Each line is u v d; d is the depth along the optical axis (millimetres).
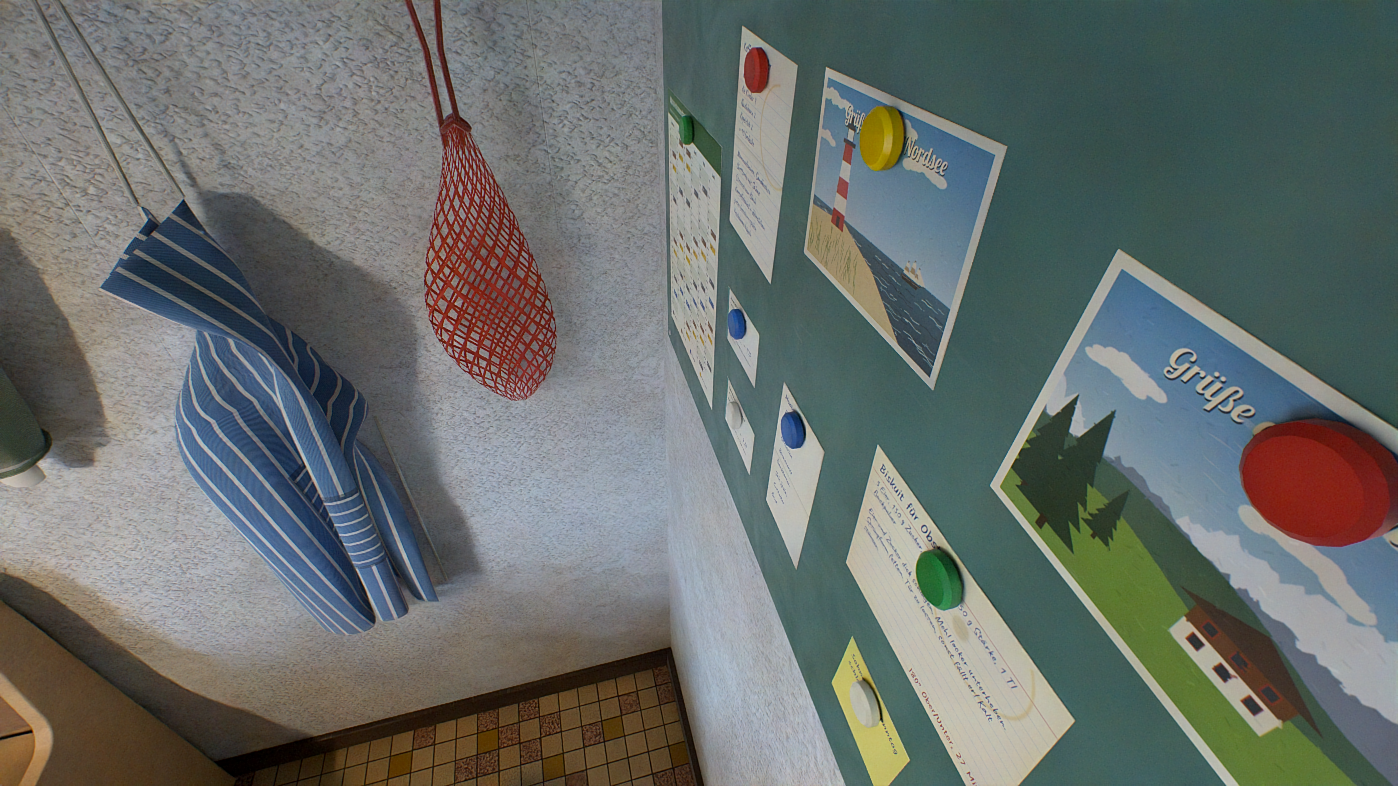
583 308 943
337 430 887
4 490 874
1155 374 168
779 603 559
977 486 252
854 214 315
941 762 316
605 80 751
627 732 1575
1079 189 183
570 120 769
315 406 809
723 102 496
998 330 226
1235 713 161
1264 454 135
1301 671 144
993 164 215
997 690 259
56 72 611
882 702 374
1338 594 134
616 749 1544
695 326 721
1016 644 243
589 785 1481
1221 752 166
